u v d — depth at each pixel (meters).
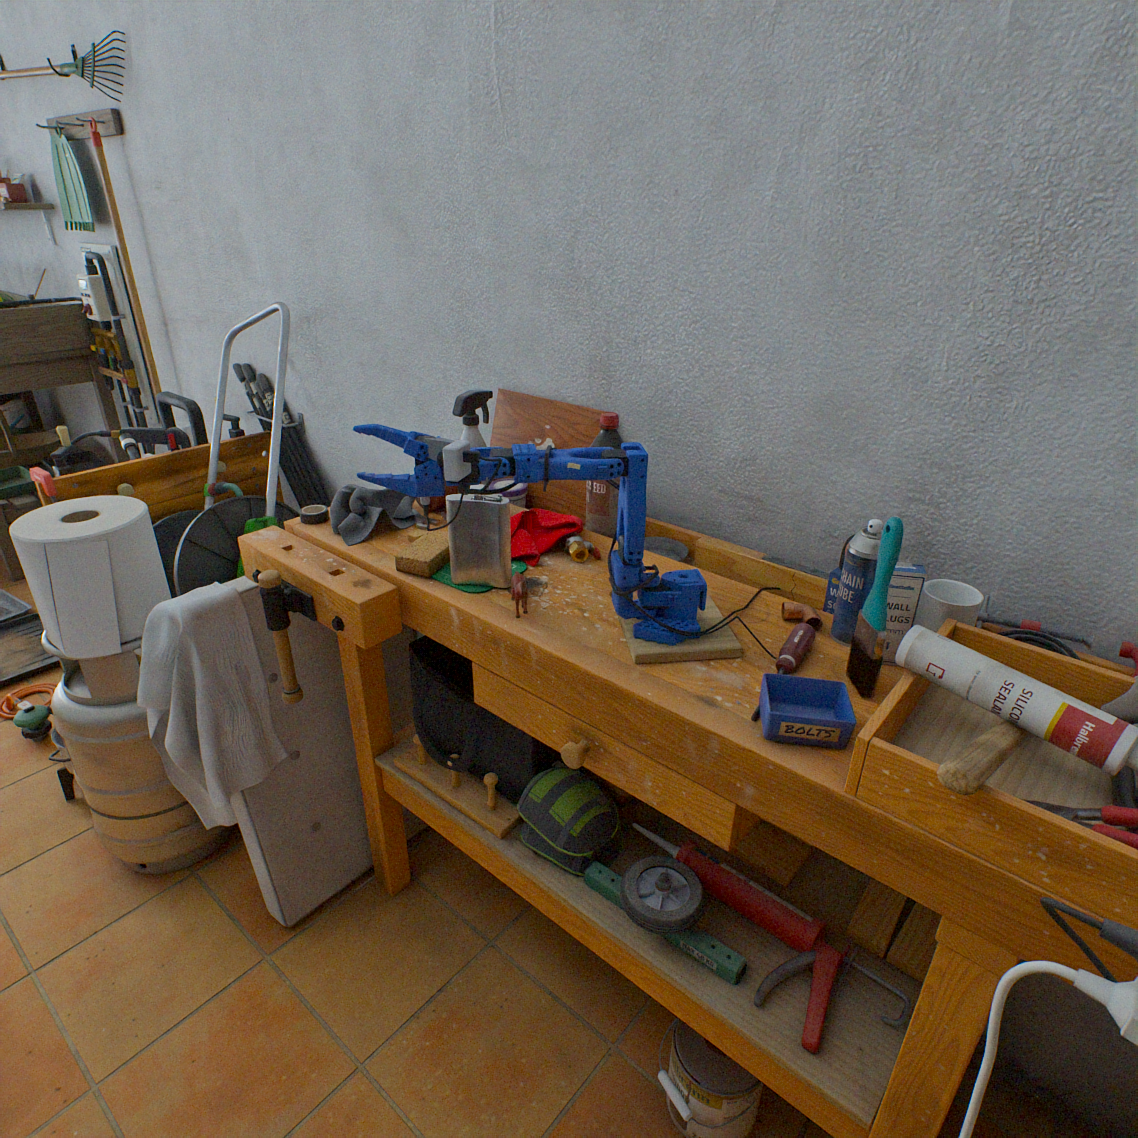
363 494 1.294
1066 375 0.907
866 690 0.863
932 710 0.839
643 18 1.098
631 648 0.944
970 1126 0.599
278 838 1.478
